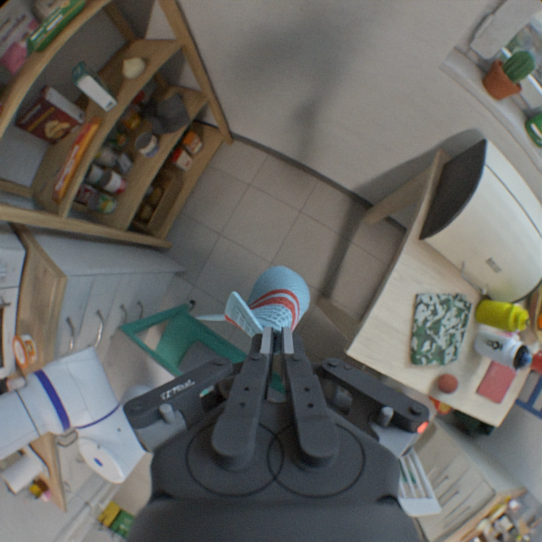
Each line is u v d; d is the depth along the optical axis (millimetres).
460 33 149
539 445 475
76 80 278
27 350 347
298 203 1228
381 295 500
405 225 1121
